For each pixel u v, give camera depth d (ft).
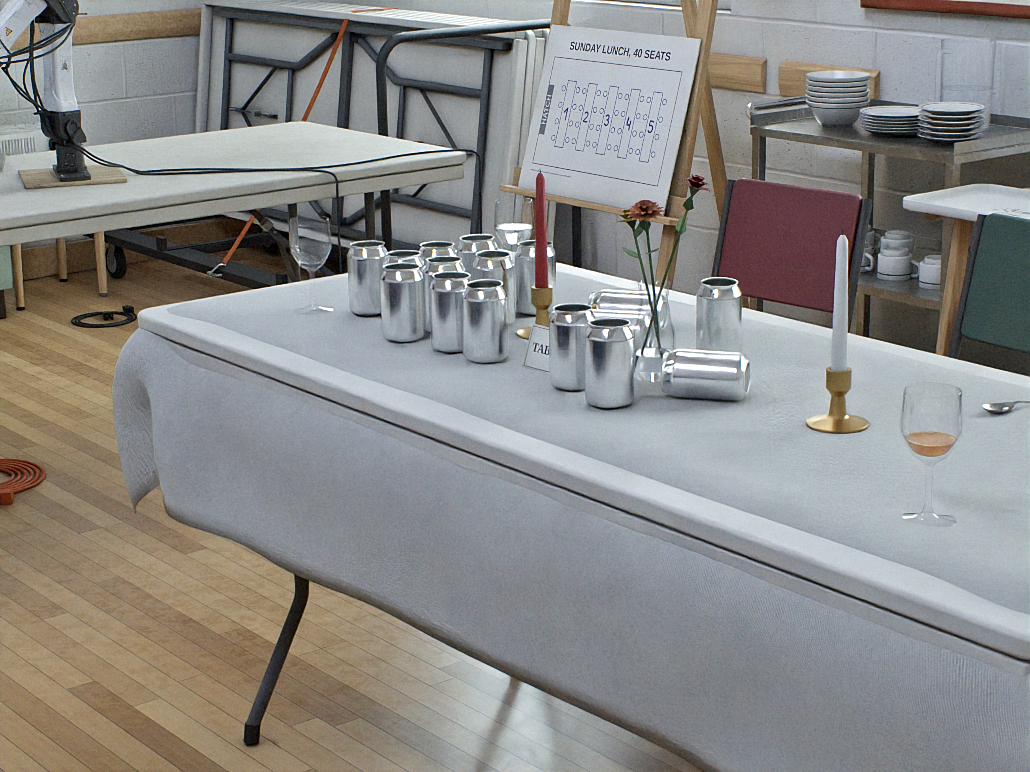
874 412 8.620
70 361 19.293
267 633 12.649
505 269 10.085
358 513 9.143
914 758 6.638
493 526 8.319
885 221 16.727
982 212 12.932
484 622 8.508
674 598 7.469
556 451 8.171
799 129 15.380
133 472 10.823
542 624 8.176
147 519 14.797
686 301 10.708
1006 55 15.441
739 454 8.063
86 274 23.113
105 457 16.292
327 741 11.132
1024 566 6.692
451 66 19.777
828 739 6.957
